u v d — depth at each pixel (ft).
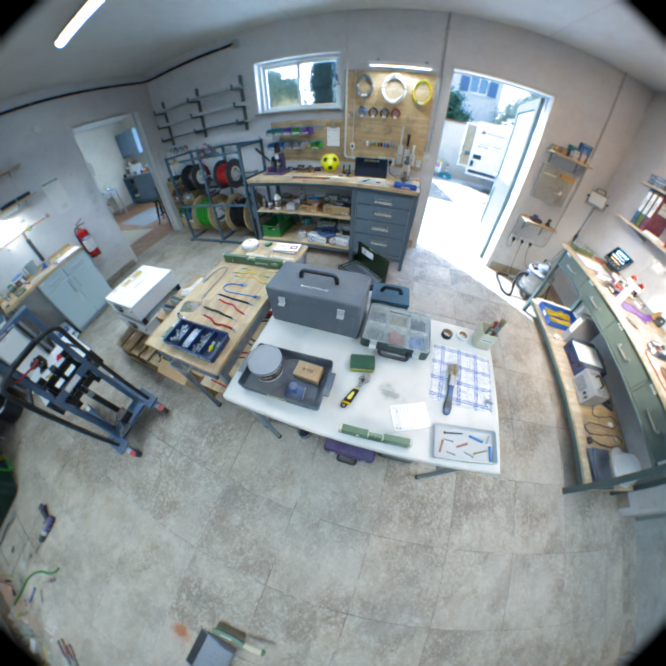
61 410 2.697
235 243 9.370
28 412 3.837
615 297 3.100
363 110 5.626
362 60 4.417
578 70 2.360
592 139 3.486
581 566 1.999
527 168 5.262
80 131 9.017
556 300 6.991
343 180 6.146
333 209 7.101
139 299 4.142
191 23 2.854
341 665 1.632
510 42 2.713
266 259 3.560
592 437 3.197
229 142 7.493
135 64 3.992
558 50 2.257
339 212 7.126
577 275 4.193
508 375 5.098
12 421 3.424
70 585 1.633
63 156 4.126
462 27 2.892
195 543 2.842
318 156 7.275
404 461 3.862
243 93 5.798
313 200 7.628
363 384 2.509
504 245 7.502
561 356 4.660
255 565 2.726
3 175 2.493
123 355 5.461
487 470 1.836
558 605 1.664
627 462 2.413
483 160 13.246
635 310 2.822
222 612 2.114
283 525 3.215
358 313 2.563
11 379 1.411
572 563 2.105
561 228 5.979
